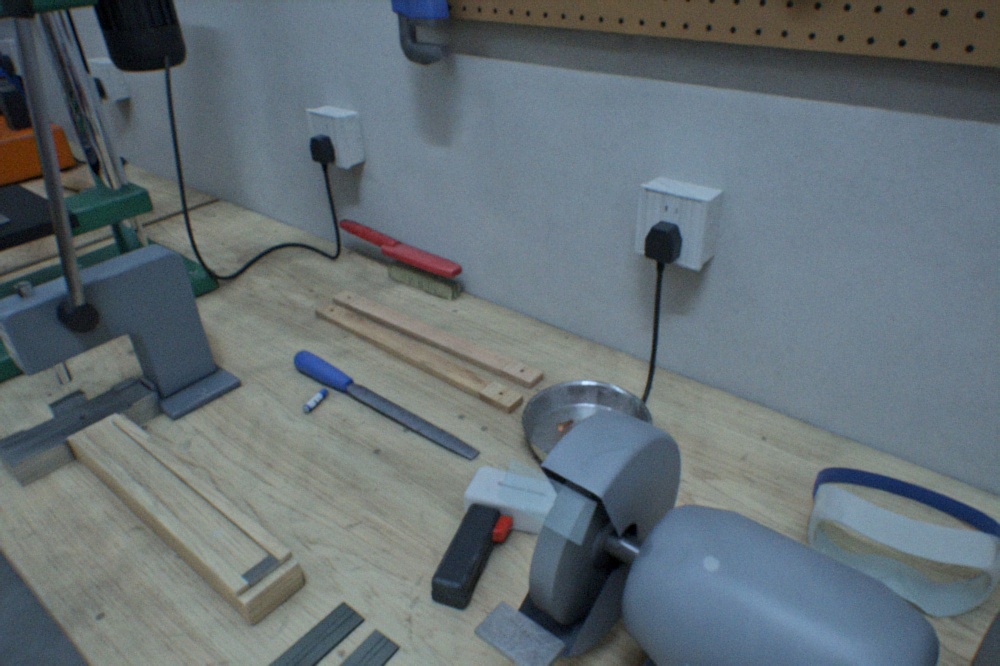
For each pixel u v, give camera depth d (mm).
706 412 875
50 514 771
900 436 788
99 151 1088
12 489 806
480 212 1067
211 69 1379
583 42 830
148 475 767
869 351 769
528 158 961
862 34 621
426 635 627
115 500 785
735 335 870
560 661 601
